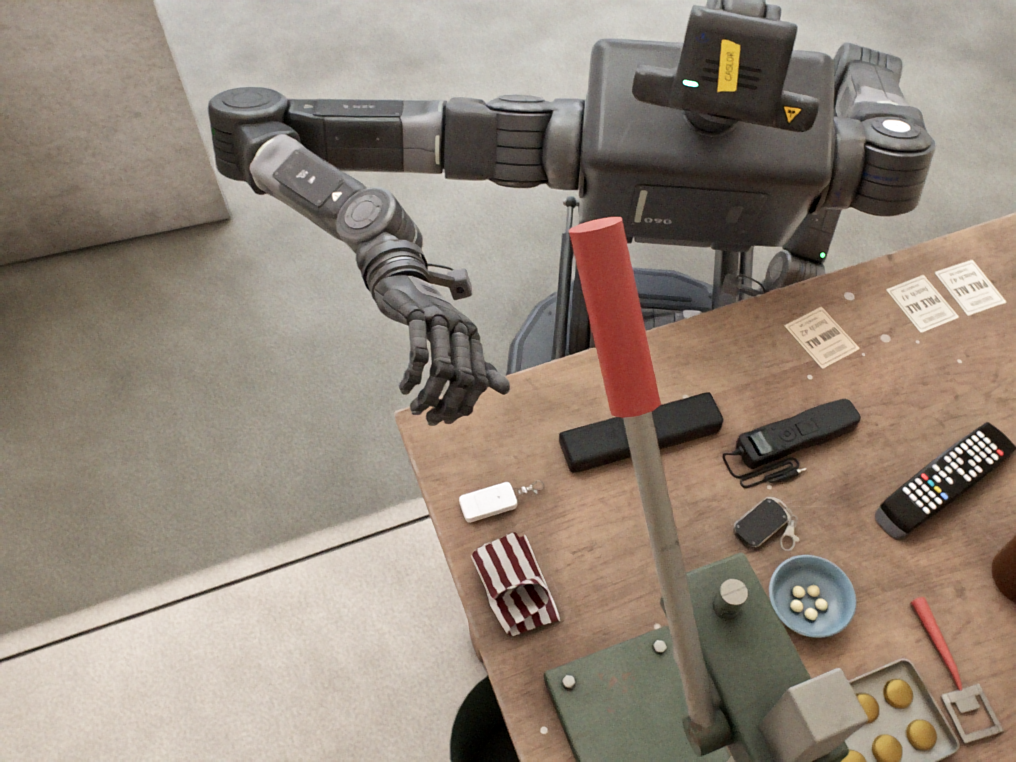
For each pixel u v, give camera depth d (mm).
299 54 2690
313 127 1159
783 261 1477
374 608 1828
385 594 1843
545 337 1854
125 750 1689
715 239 1312
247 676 1760
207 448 2017
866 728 965
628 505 1104
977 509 1096
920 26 2737
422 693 1741
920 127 1154
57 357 2145
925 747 947
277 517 1931
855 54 1397
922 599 1025
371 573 1866
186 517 1933
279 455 2007
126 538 1909
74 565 1879
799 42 2699
